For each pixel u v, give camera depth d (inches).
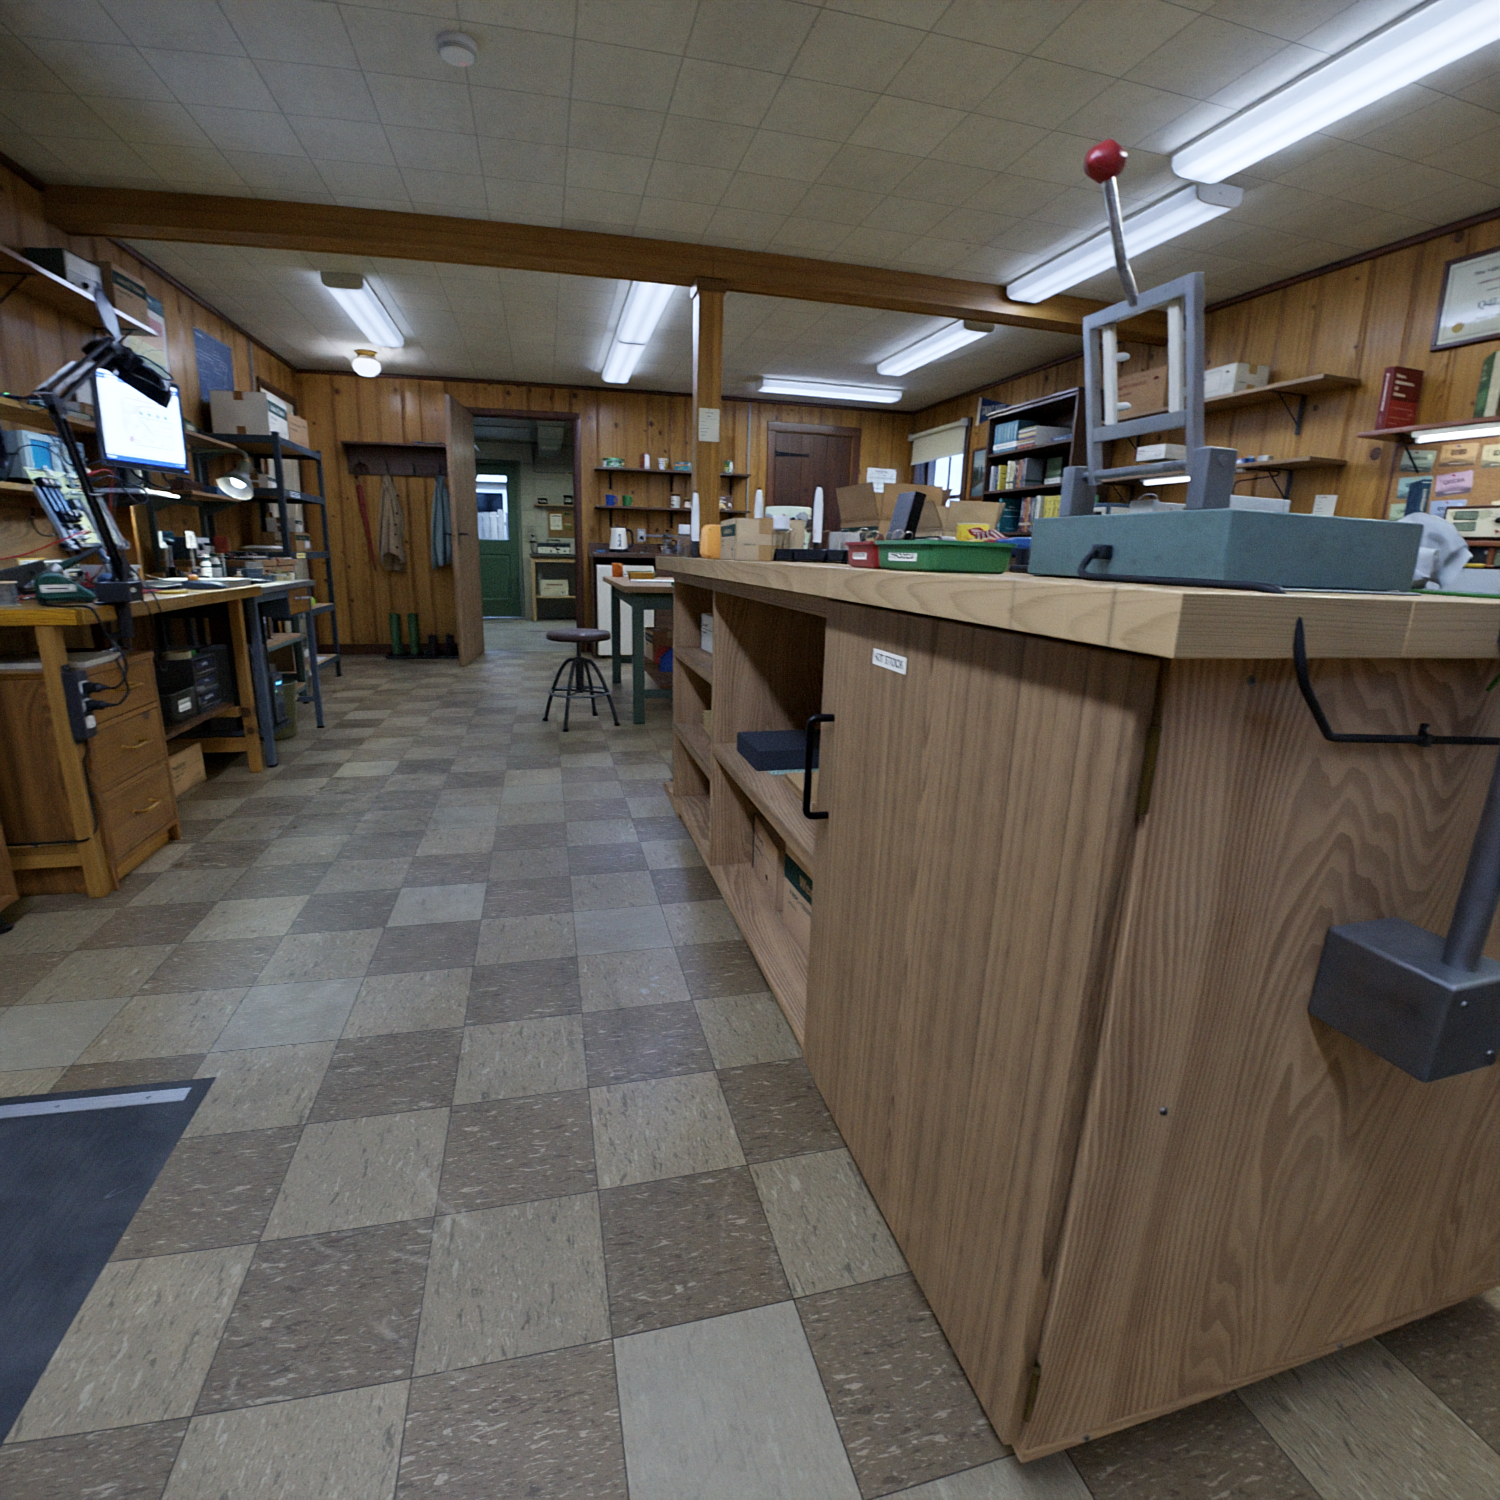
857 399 263.12
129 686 79.39
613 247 129.62
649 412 259.51
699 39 77.81
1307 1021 23.99
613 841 95.83
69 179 106.78
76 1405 30.09
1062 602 20.19
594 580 251.37
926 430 272.15
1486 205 102.53
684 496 269.45
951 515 73.90
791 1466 29.50
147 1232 38.67
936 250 132.29
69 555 103.95
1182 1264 25.62
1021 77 82.23
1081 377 193.27
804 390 238.93
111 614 73.99
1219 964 22.23
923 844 30.91
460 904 77.64
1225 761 20.32
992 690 25.66
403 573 252.61
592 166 105.65
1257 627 17.03
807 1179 44.21
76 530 81.11
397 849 91.24
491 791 114.16
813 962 44.83
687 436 264.60
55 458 88.02
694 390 142.60
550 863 88.55
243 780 115.95
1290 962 23.05
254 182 109.74
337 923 72.79
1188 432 21.75
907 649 31.65
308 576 239.96
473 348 205.92
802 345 196.90
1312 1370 33.08
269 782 115.35
